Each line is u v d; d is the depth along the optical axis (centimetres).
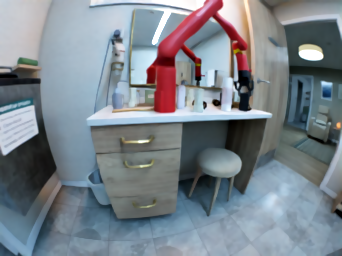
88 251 37.9
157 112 56.0
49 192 64.4
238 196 90.9
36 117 36.4
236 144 105.9
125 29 71.6
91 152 89.6
